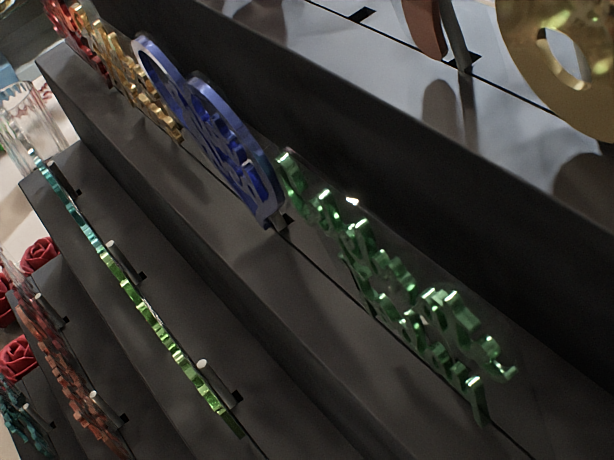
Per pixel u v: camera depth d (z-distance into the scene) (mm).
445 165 248
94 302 466
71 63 537
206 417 380
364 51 285
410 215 297
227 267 343
